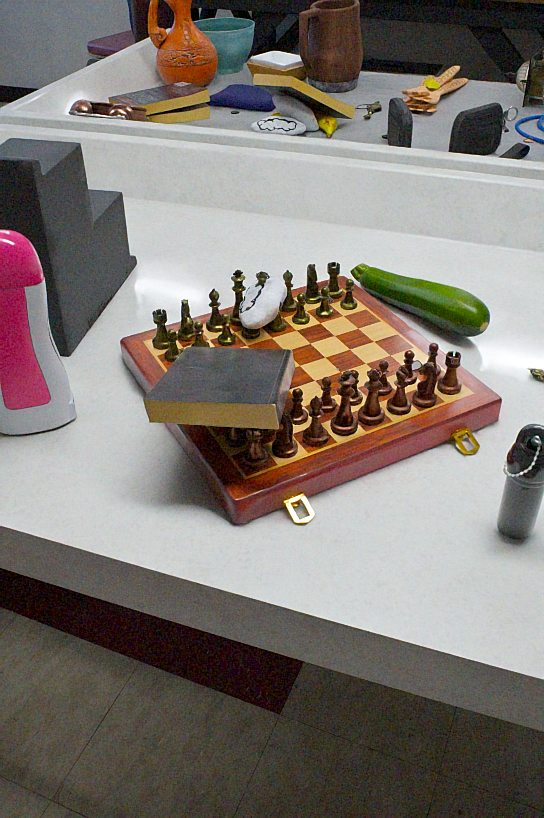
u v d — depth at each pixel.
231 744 1.376
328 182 1.133
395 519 0.664
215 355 0.760
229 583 0.612
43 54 4.337
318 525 0.660
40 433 0.767
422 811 1.273
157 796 1.302
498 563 0.622
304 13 1.581
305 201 1.148
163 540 0.650
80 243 0.863
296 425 0.722
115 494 0.696
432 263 1.039
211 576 0.618
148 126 1.281
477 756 1.347
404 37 3.527
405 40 3.534
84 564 0.654
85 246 0.877
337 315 0.879
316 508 0.677
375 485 0.698
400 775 1.323
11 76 4.511
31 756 1.362
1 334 0.690
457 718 1.406
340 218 1.136
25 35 4.309
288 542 0.646
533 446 0.584
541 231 1.051
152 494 0.695
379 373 0.700
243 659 1.517
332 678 1.479
